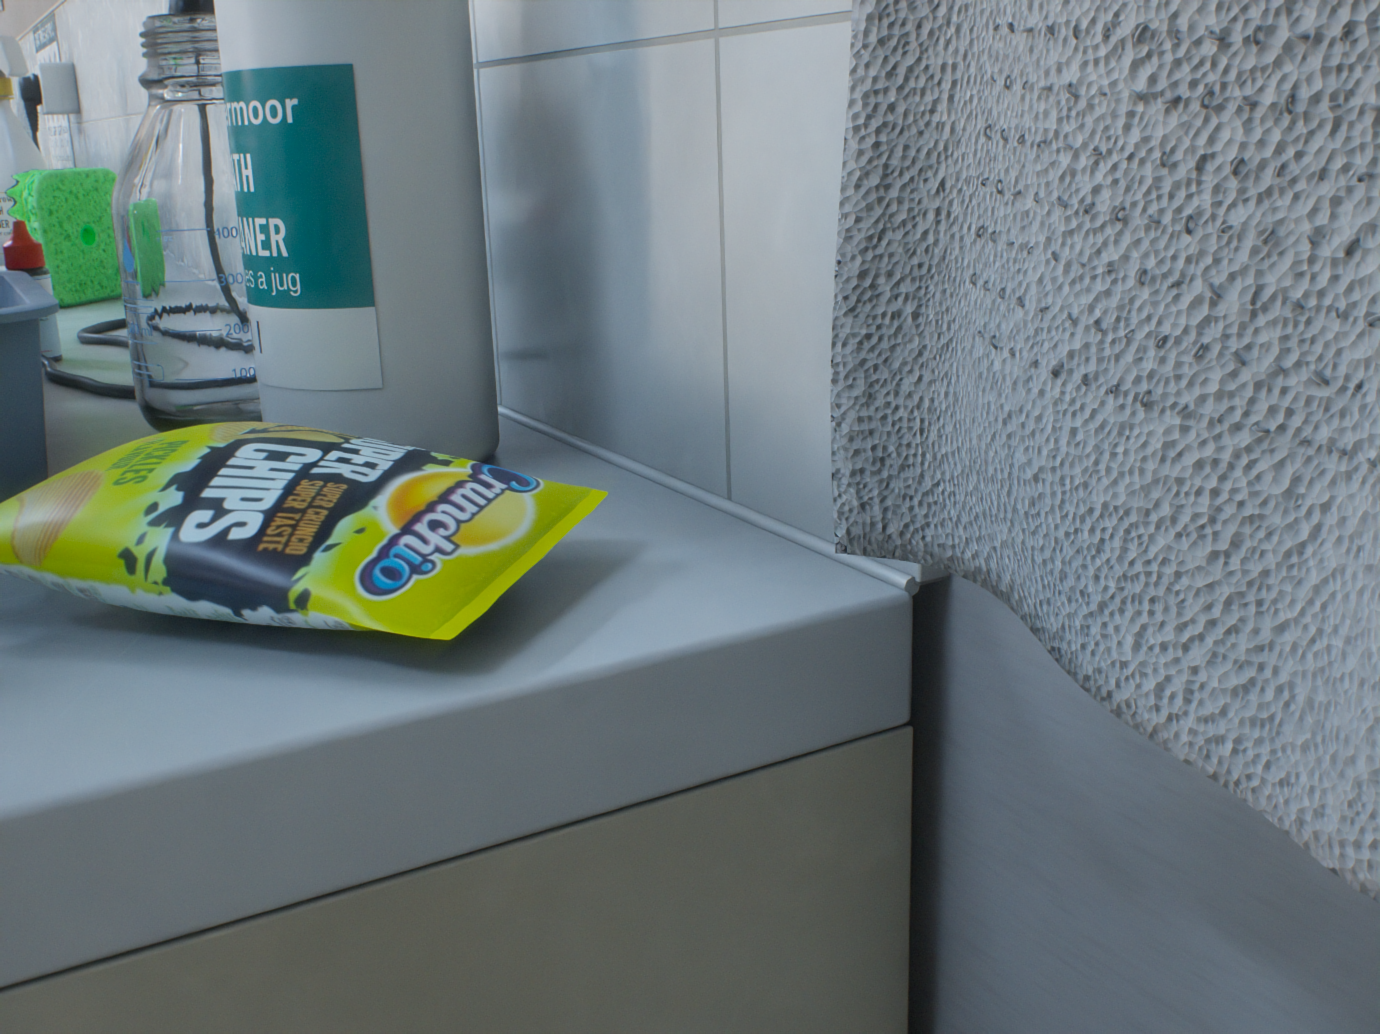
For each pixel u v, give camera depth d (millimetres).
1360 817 167
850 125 245
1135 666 205
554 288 556
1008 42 217
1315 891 292
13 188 1054
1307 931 295
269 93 466
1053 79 205
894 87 240
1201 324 188
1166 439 194
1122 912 345
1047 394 214
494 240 603
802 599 374
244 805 296
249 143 477
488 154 593
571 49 507
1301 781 179
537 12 527
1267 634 185
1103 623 210
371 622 327
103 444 593
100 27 1503
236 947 302
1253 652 187
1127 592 203
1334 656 174
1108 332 202
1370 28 166
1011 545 234
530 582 395
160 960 294
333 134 466
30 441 493
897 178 245
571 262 538
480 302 516
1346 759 170
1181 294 191
